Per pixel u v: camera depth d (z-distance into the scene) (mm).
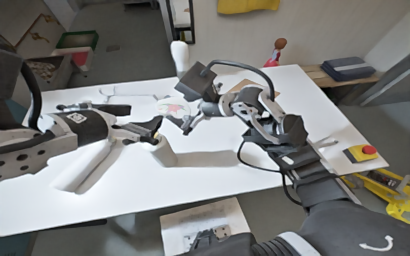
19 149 135
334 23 1193
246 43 1228
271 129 299
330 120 787
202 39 1147
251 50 1290
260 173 641
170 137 733
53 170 648
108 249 1087
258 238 1121
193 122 348
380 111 1752
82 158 600
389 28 1305
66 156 682
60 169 650
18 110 1148
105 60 2264
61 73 1620
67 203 581
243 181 624
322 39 1300
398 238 145
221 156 682
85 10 3172
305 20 1139
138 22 2894
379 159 674
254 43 1239
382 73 1431
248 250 145
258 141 320
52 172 644
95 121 213
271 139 280
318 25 1188
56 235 1130
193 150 697
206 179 628
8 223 546
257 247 164
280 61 1437
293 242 155
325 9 1093
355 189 1302
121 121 738
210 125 770
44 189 608
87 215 560
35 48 1973
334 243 150
